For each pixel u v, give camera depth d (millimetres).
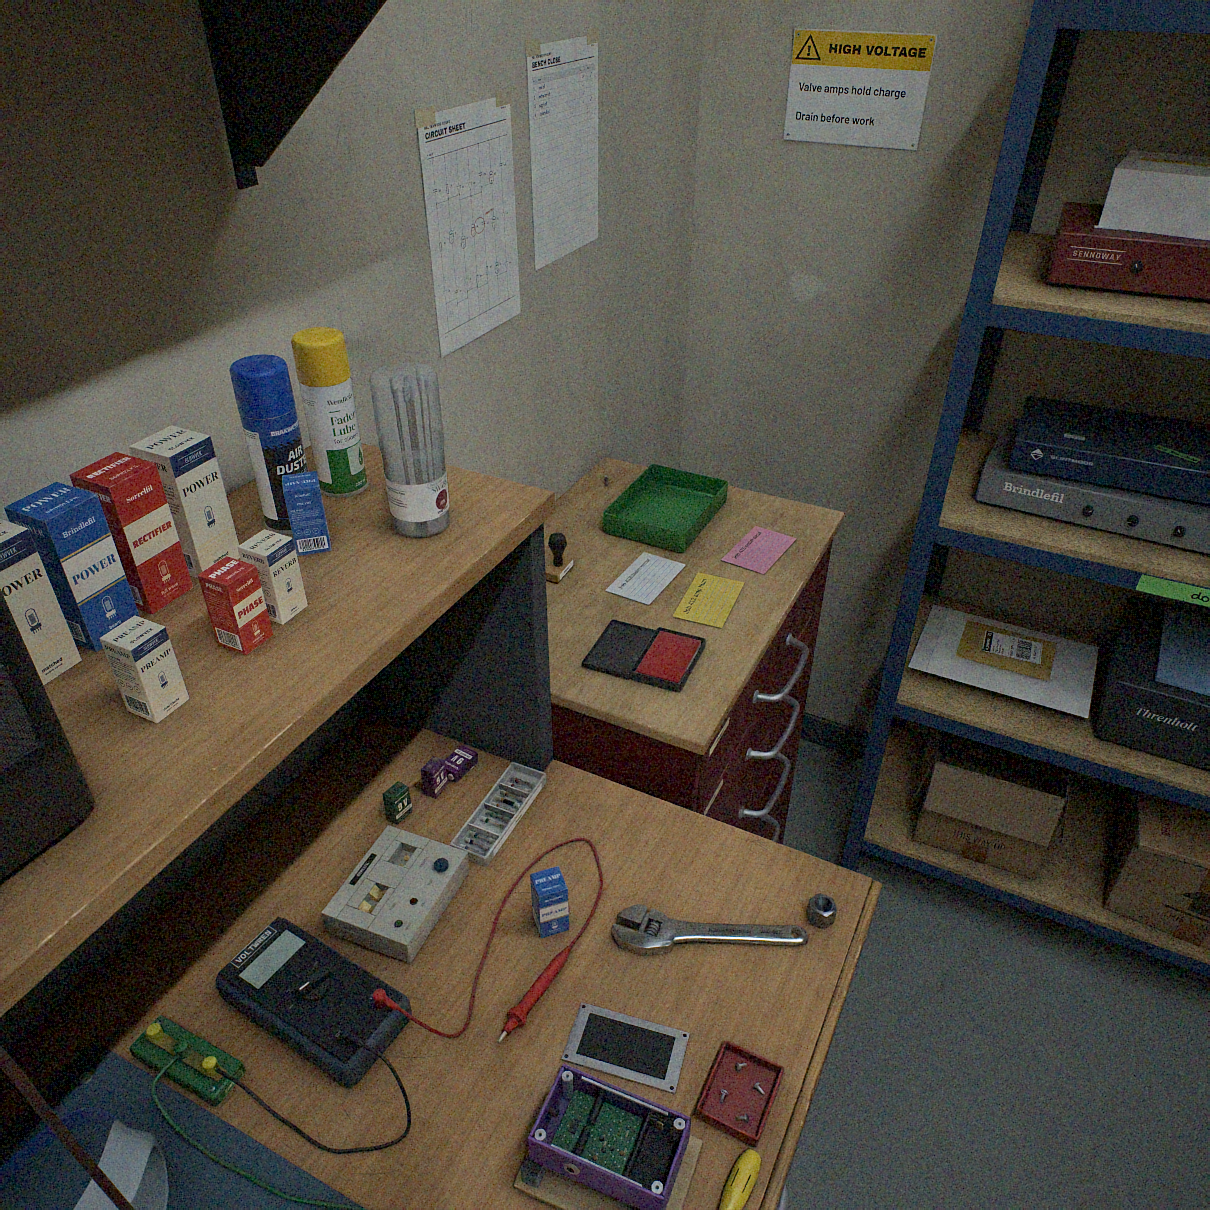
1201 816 1861
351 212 1090
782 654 1555
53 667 759
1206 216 1339
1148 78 1524
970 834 2008
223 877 1097
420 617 840
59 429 841
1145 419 1647
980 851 2019
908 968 2013
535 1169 813
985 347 1824
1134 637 1789
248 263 978
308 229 1038
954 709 1835
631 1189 770
